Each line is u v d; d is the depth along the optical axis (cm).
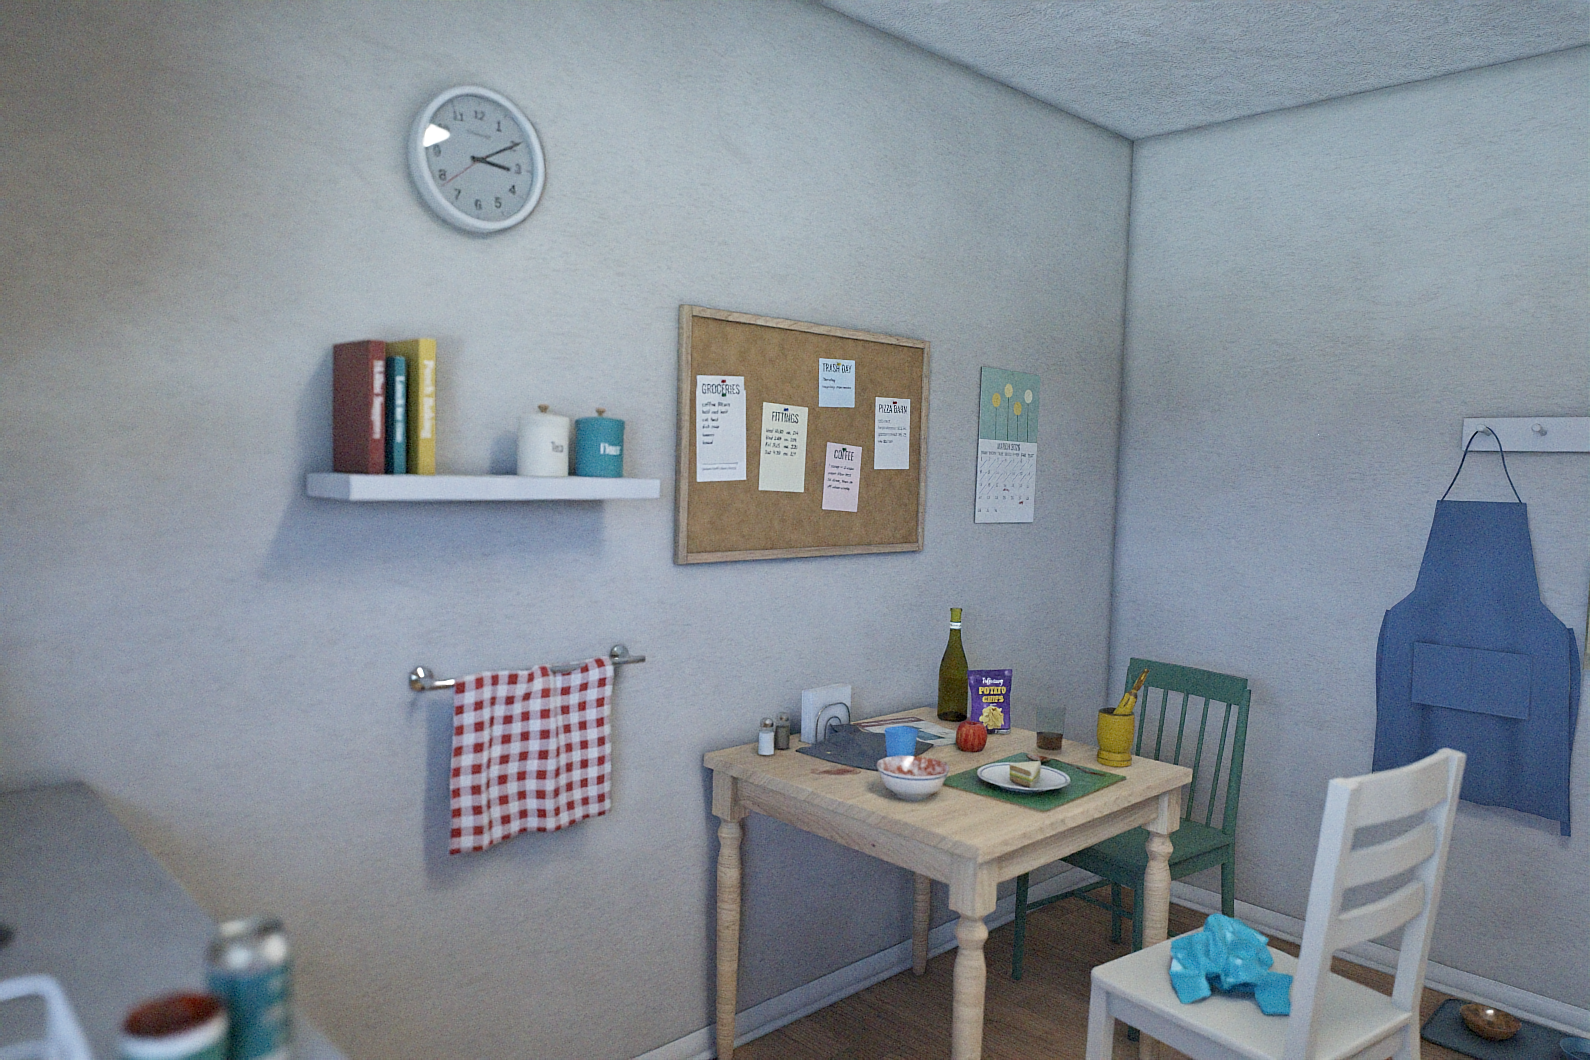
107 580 170.9
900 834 211.5
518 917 225.7
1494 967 299.3
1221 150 349.6
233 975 88.7
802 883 283.3
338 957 200.2
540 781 216.2
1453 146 302.1
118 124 168.0
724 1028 257.2
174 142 173.4
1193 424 358.4
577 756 223.2
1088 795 230.9
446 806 213.0
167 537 176.4
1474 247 299.0
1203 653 357.6
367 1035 204.9
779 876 277.3
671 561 247.1
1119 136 365.3
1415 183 309.2
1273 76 307.7
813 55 267.1
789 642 274.4
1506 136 293.0
